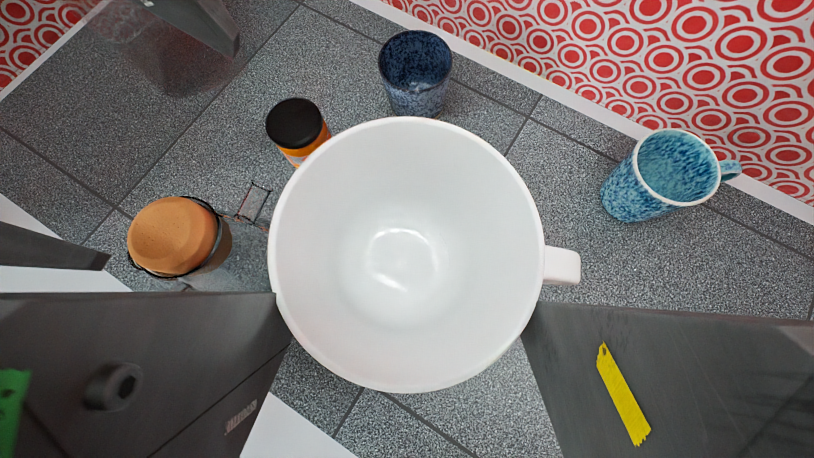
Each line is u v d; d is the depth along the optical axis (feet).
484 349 0.361
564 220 1.423
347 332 0.397
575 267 0.402
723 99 1.261
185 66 1.667
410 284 0.589
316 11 1.753
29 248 0.245
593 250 1.386
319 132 1.282
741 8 1.010
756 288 1.335
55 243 0.257
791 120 1.196
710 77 1.220
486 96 1.597
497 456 1.187
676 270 1.359
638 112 1.506
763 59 1.088
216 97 1.615
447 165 0.438
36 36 1.662
